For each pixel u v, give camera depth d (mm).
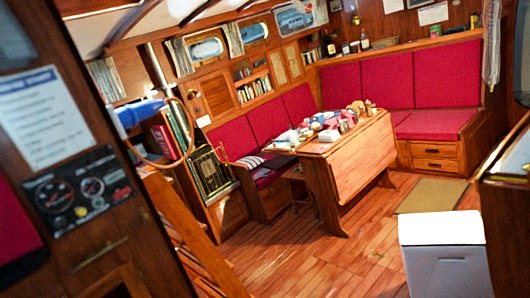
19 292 756
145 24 2147
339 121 2477
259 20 3430
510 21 2895
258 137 3595
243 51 3268
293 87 4008
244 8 2812
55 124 773
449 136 2608
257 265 2526
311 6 3445
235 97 3470
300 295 2115
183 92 3089
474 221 1579
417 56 3162
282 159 3134
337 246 2435
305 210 3033
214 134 3261
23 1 725
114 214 873
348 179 2357
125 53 2623
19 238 683
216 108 3338
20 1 723
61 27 768
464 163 2631
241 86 3852
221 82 3352
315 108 4149
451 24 3179
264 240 2799
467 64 2844
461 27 3027
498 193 1077
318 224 2765
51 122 767
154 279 957
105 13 1561
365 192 2796
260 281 2352
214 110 3318
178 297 1010
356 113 2560
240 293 1422
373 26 3757
